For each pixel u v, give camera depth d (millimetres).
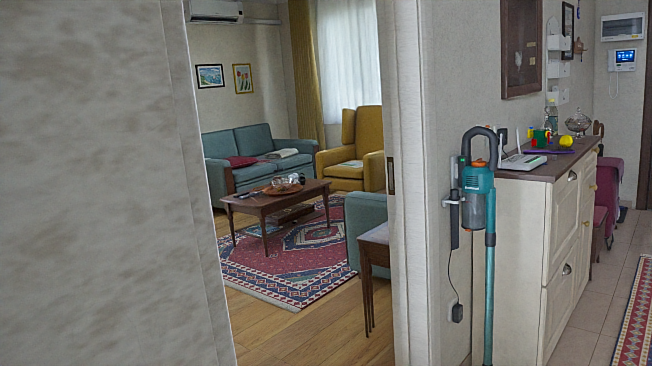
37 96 105
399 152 1478
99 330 122
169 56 140
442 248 1619
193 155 150
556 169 1642
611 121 3786
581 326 2173
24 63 102
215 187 4748
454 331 1790
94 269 120
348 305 2627
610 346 1987
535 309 1706
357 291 2793
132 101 124
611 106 3758
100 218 120
